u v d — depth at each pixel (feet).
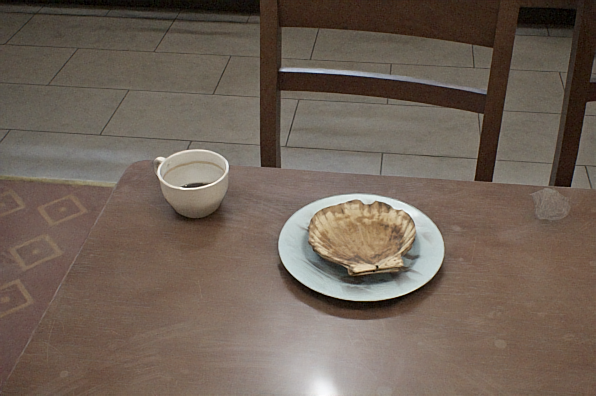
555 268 2.879
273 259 2.940
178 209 3.087
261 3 4.506
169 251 2.985
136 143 8.007
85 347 2.593
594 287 2.794
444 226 3.087
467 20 4.302
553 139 7.966
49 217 7.023
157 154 7.835
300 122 8.301
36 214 7.061
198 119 8.379
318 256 2.913
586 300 2.742
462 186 3.303
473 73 9.147
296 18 4.550
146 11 10.738
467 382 2.454
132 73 9.258
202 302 2.758
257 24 10.343
